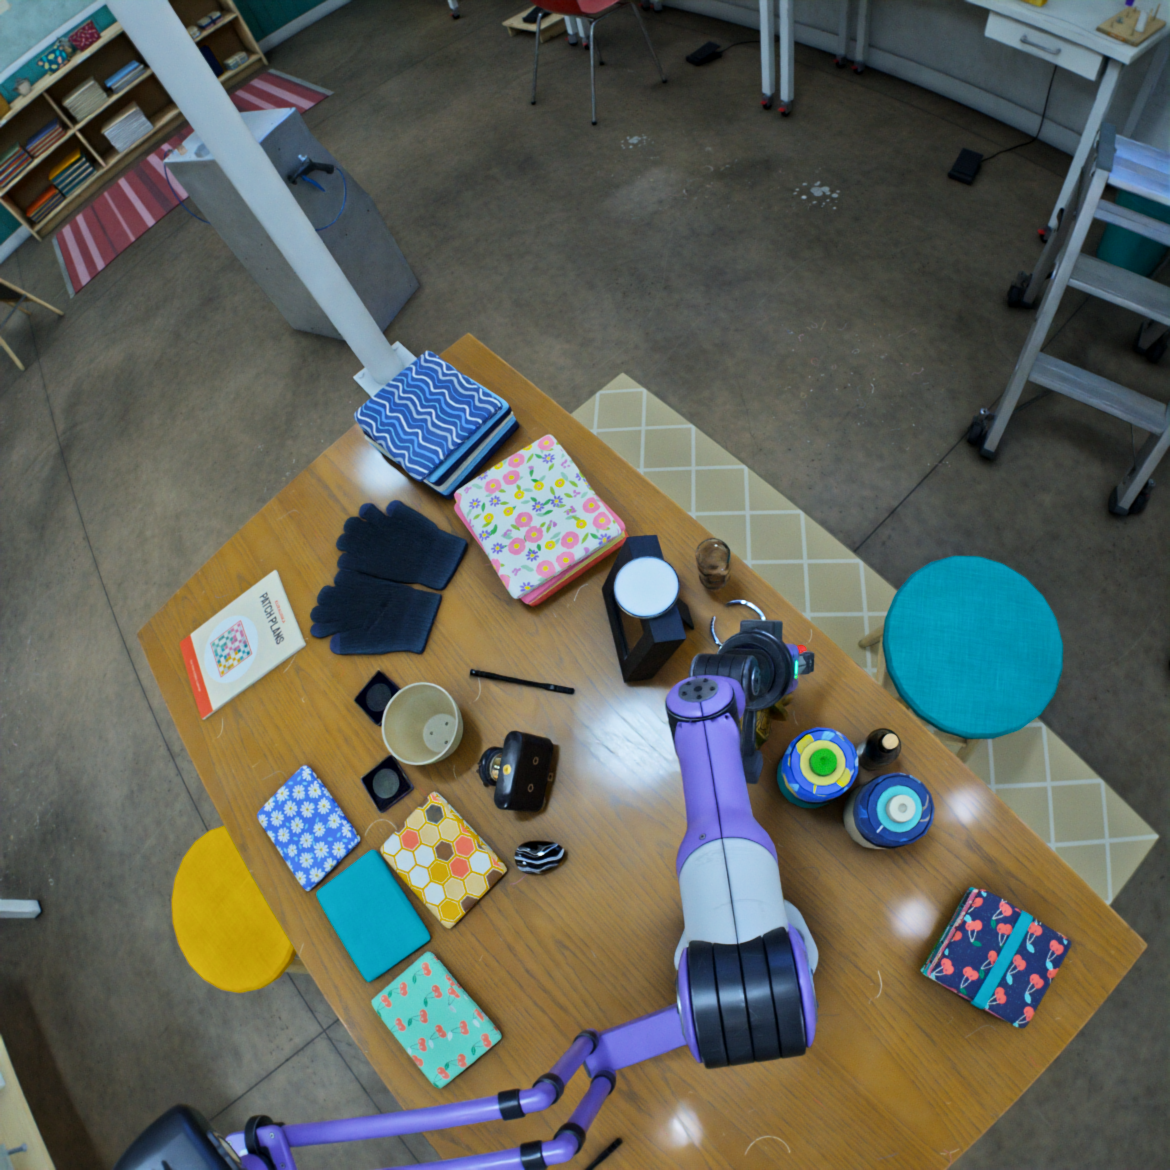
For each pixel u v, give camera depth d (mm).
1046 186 1980
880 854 684
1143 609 1408
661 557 736
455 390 925
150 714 1825
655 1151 603
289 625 927
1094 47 1234
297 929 765
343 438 1048
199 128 1178
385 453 969
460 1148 633
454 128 2720
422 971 710
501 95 2776
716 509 1718
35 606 2117
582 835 754
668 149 2355
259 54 3642
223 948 1039
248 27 3658
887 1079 590
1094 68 1288
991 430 1534
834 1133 578
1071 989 582
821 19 2396
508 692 835
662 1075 636
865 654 1511
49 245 3407
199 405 2301
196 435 2238
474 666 856
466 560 916
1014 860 649
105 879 1647
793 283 1970
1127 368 1654
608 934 706
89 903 1627
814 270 1978
